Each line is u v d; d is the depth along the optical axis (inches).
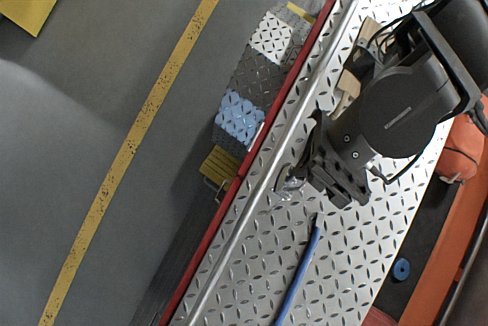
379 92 7.53
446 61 7.45
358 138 10.70
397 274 47.28
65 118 67.68
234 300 26.30
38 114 67.72
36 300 65.04
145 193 66.73
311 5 69.50
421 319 45.64
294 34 43.92
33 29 64.79
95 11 69.28
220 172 60.63
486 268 40.37
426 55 7.43
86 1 69.44
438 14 7.98
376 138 7.97
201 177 67.00
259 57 42.36
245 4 69.43
